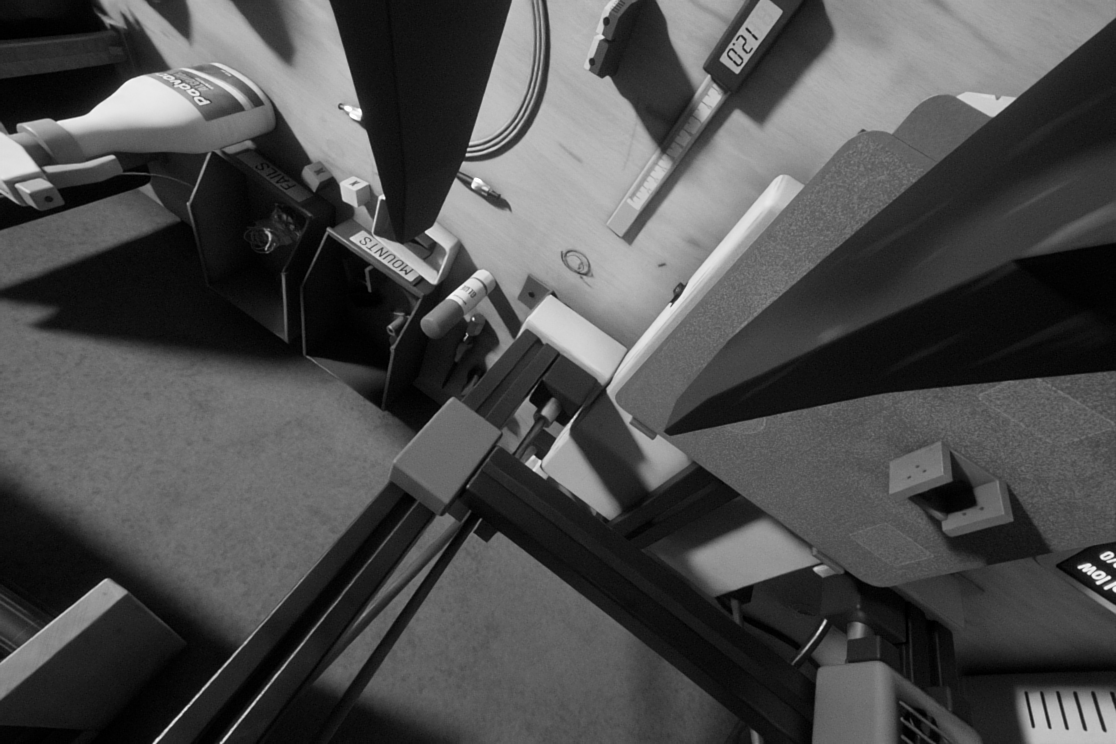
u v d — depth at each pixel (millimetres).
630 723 612
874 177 232
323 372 722
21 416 576
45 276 669
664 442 462
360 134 497
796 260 269
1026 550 312
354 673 545
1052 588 440
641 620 313
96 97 598
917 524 336
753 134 335
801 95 312
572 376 443
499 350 597
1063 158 55
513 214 466
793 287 89
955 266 55
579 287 481
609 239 433
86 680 375
